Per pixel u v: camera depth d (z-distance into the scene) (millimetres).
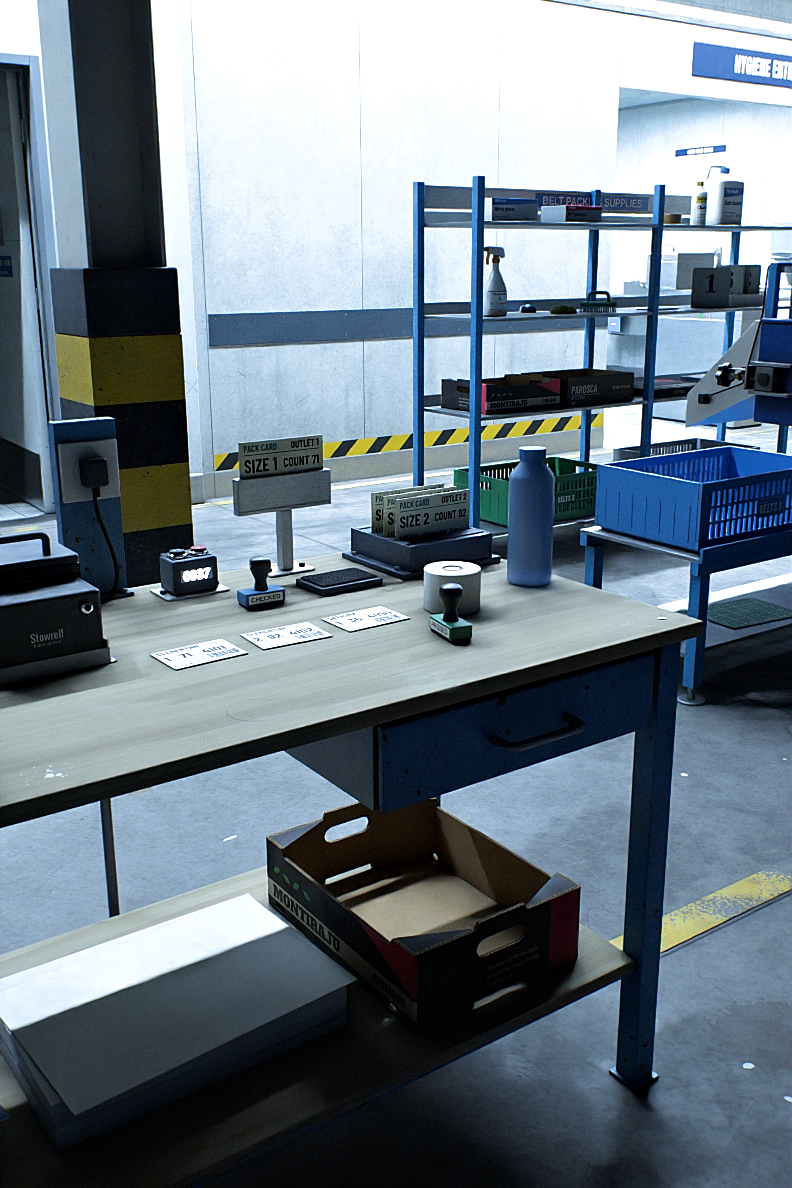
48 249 5291
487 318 4438
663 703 1575
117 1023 1445
